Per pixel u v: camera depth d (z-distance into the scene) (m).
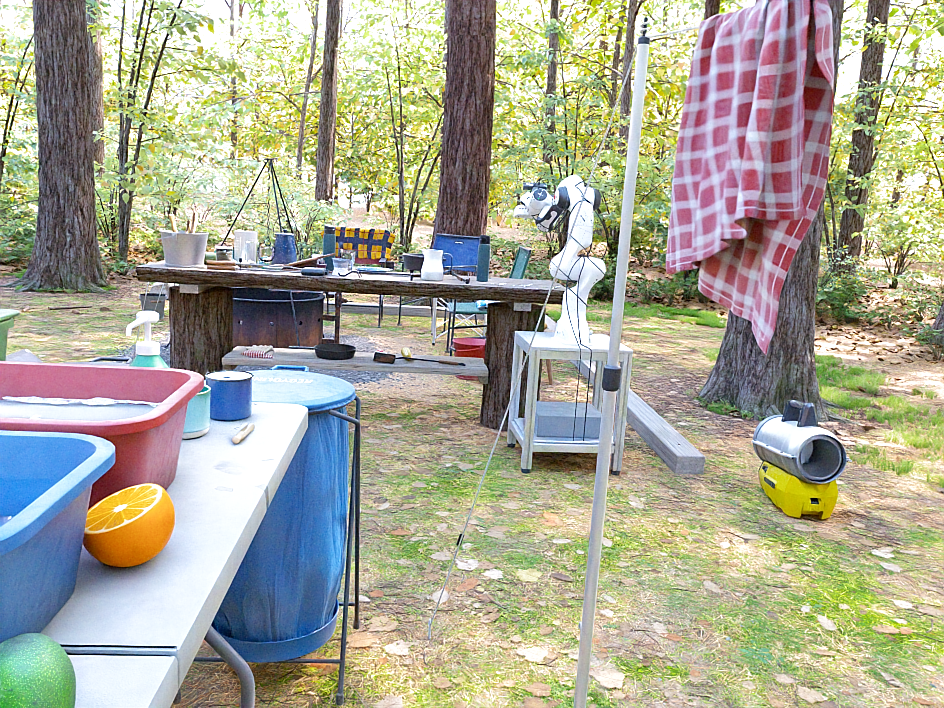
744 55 0.891
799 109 0.822
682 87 32.891
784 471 3.257
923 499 3.503
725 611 2.375
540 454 3.802
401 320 7.872
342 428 1.848
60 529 0.735
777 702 1.936
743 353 4.936
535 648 2.102
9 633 0.661
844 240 11.640
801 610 2.408
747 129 0.840
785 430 3.286
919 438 4.396
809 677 2.056
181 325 3.966
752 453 4.044
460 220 8.760
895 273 13.842
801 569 2.704
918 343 8.252
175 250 3.826
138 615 0.777
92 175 8.433
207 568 0.883
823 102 0.830
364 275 4.066
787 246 0.863
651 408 4.504
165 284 8.155
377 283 3.862
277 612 1.778
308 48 43.674
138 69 9.759
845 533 3.050
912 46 18.271
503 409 4.151
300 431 1.477
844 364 6.761
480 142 8.644
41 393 1.161
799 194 0.828
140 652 0.722
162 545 0.868
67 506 0.742
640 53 1.397
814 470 3.267
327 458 1.779
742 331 4.963
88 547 0.838
